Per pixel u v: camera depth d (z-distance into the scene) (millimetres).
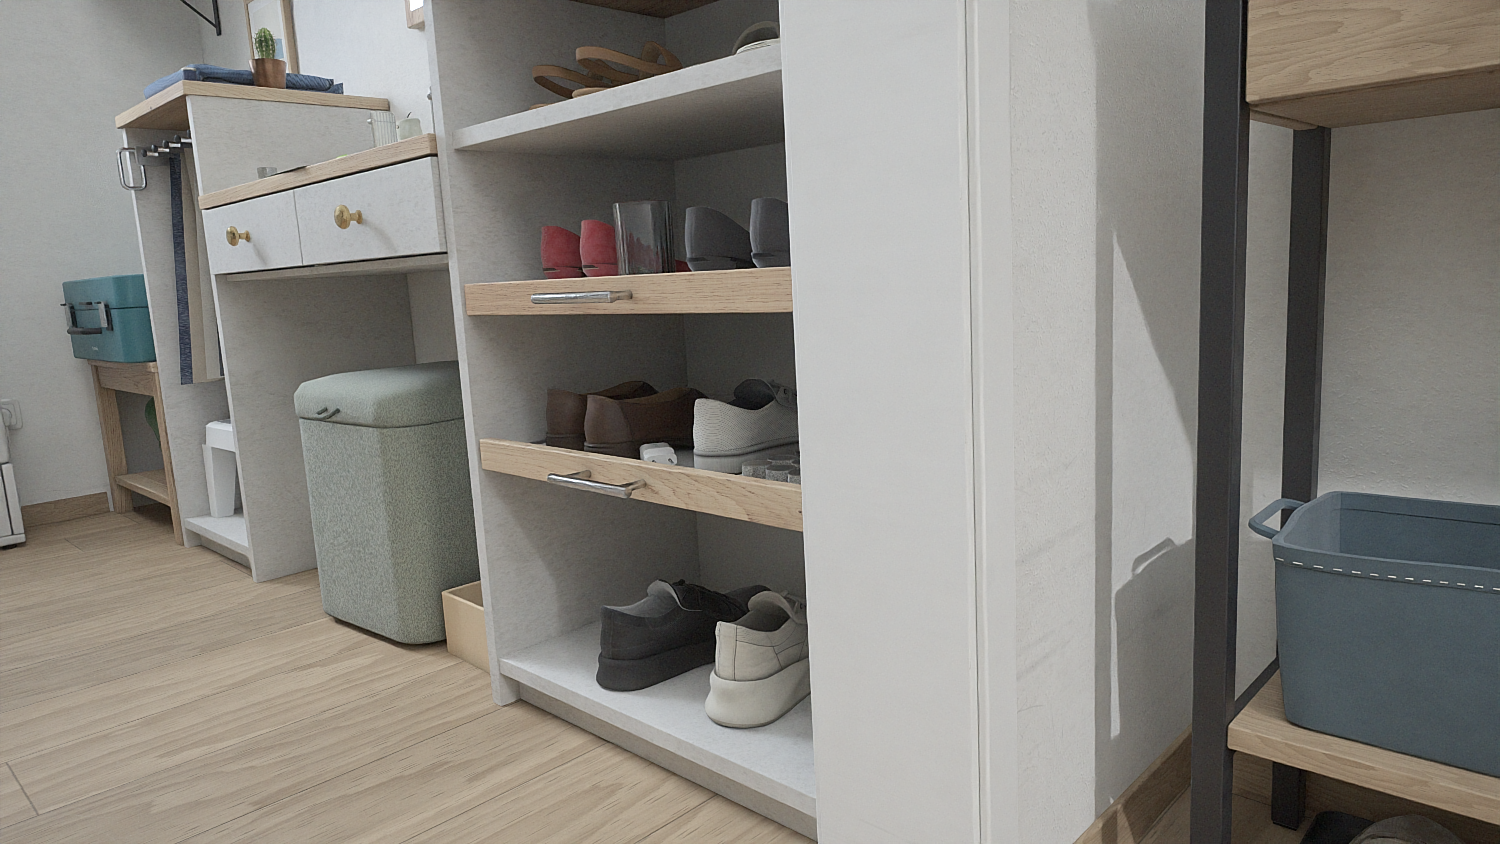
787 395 1115
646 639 1184
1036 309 733
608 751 1173
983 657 698
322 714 1318
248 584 1929
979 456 675
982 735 709
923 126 658
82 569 2104
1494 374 823
